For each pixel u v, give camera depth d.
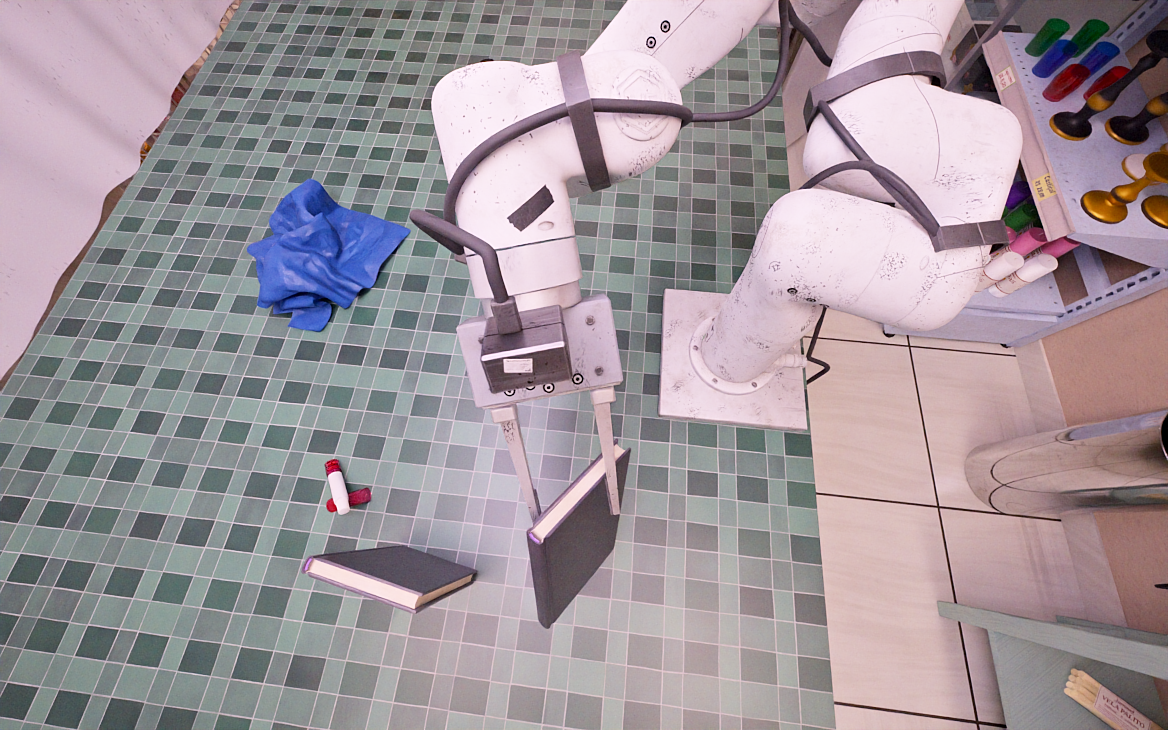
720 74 0.887
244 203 0.787
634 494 0.591
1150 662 0.719
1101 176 1.001
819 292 0.378
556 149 0.260
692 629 0.532
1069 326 1.259
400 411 0.640
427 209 0.775
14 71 0.648
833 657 1.128
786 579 0.550
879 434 1.336
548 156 0.261
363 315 0.699
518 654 0.526
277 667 0.526
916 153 0.357
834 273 0.360
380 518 0.586
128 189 0.805
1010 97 1.125
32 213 0.687
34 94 0.671
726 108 0.852
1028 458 1.103
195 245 0.756
